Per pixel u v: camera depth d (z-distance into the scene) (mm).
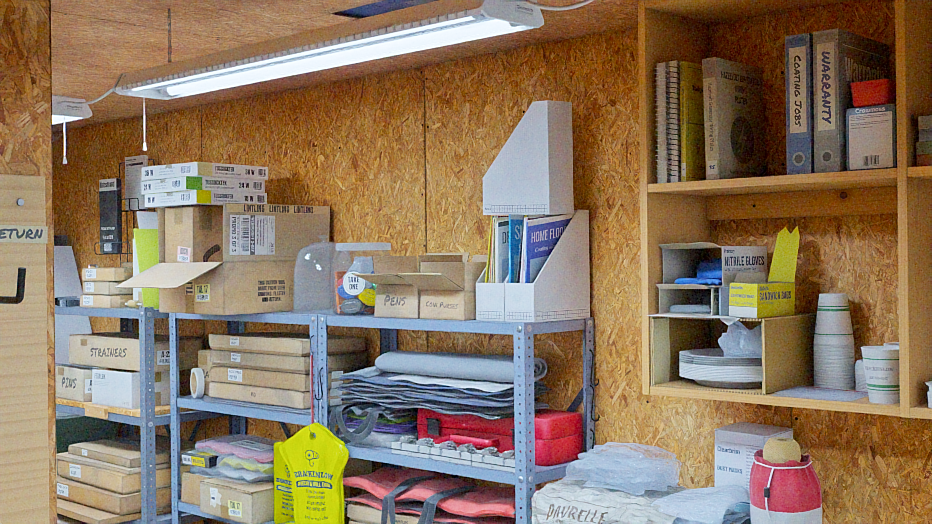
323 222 3721
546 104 2868
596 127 3019
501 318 2916
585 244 3004
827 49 2283
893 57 2464
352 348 3586
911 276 2175
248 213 3495
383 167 3598
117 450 4069
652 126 2591
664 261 2608
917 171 2149
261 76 2489
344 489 3510
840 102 2272
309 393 3455
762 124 2622
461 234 3365
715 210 2749
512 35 3024
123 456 3944
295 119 3905
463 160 3356
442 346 3424
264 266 3546
